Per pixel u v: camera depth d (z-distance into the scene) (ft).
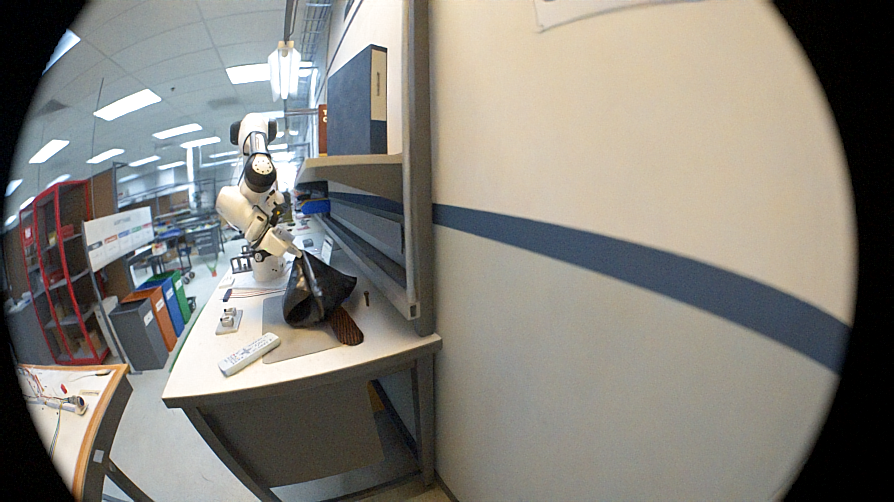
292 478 2.068
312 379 1.722
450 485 2.722
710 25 0.226
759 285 0.342
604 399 0.920
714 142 0.424
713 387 0.468
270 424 1.838
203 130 13.774
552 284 1.162
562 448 1.134
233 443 1.663
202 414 1.373
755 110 0.236
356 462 2.445
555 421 1.188
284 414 1.892
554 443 1.190
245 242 20.349
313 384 1.735
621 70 0.634
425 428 2.567
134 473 1.332
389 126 2.552
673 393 0.622
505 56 1.096
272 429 1.855
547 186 1.098
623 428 0.811
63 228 2.122
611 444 0.855
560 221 1.071
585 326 1.015
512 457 1.544
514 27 0.975
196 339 1.915
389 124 2.545
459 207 1.731
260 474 1.856
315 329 2.318
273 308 2.682
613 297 0.883
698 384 0.530
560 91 0.903
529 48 0.955
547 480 1.224
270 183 2.123
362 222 3.043
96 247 3.071
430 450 2.748
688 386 0.568
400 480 2.775
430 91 1.775
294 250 2.352
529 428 1.378
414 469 3.395
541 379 1.276
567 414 1.114
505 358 1.533
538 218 1.179
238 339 2.042
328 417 2.123
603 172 0.841
